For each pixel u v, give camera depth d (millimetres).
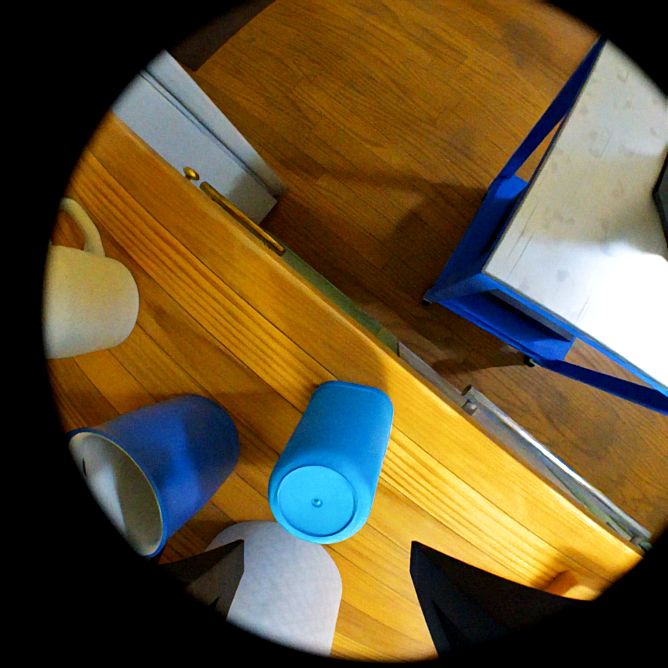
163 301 232
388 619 233
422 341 1139
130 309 221
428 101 1129
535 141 694
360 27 1129
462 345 1137
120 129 232
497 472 230
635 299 329
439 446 230
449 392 761
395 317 1140
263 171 913
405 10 1125
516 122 1125
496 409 416
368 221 1137
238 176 835
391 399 230
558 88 1120
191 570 55
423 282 1137
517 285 331
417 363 815
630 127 326
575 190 329
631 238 328
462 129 1128
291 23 1133
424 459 230
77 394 235
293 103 1137
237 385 232
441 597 63
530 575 230
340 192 1138
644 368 330
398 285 1138
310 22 1132
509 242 330
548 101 1122
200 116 593
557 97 542
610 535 229
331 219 1139
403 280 1138
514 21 1119
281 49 1135
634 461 1132
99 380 234
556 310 330
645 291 329
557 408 1134
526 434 416
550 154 329
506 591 54
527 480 230
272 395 232
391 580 232
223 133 680
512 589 55
